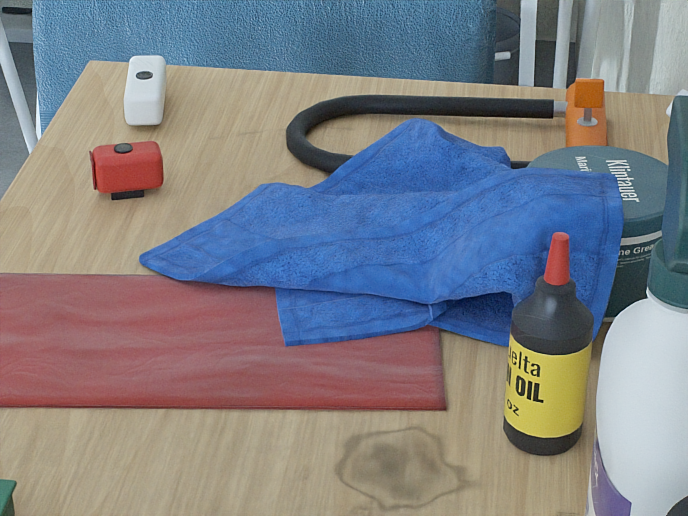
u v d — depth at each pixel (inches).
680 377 24.10
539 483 33.80
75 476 33.84
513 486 33.70
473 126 48.72
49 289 40.10
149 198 44.53
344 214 41.93
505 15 128.84
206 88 50.91
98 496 33.27
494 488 33.64
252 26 62.27
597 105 45.79
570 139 45.78
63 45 63.61
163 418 35.65
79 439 34.95
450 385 36.87
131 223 43.29
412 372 37.08
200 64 63.19
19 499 33.16
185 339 38.22
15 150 123.09
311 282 39.27
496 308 39.39
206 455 34.51
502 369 37.45
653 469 23.98
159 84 48.13
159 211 43.89
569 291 32.90
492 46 64.68
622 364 24.82
